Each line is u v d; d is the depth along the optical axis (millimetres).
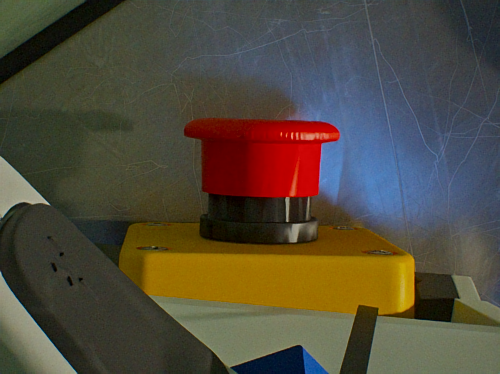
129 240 269
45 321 95
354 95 316
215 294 248
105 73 310
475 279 324
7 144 310
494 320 245
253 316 217
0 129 309
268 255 250
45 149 311
